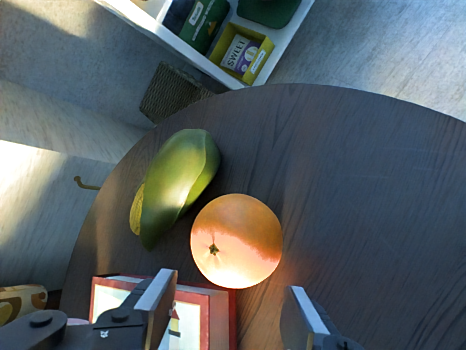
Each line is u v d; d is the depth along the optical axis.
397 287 0.177
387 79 0.705
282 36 0.739
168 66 0.971
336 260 0.202
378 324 0.181
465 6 0.624
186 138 0.247
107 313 0.077
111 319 0.074
